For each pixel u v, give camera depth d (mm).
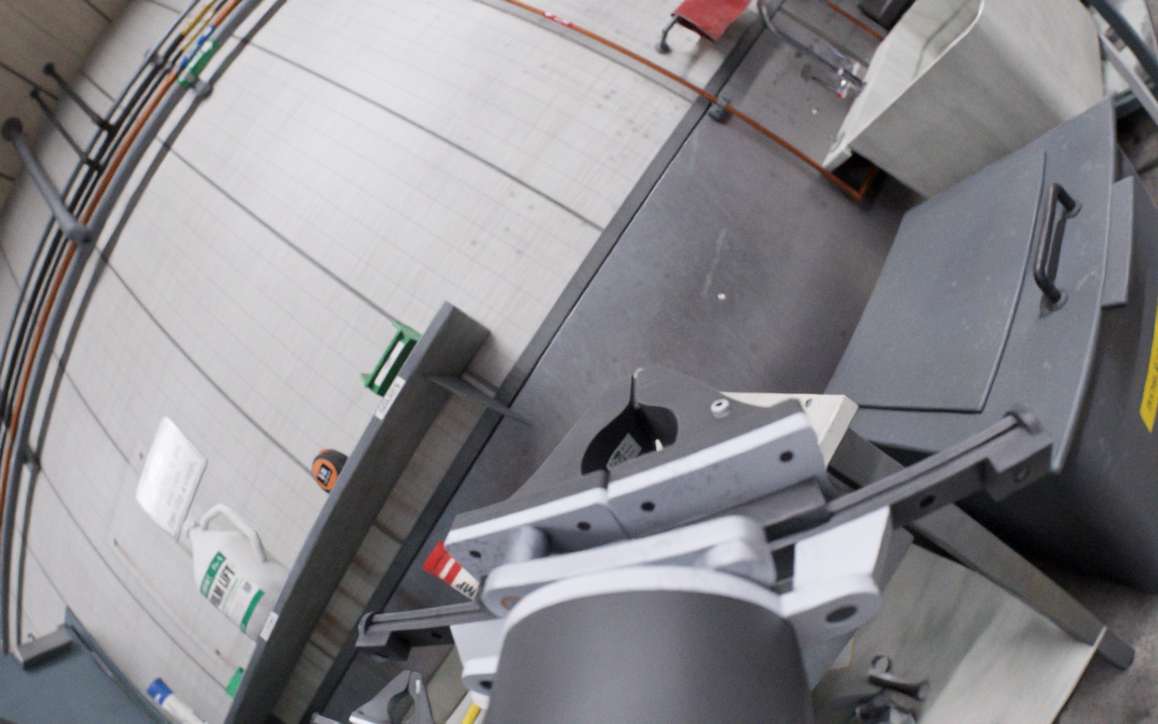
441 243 1007
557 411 982
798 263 1027
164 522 914
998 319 449
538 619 67
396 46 1052
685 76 1063
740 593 65
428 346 680
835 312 1020
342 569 890
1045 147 463
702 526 76
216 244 991
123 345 956
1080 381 297
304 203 1007
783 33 1014
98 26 1008
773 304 1017
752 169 1045
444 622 105
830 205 1044
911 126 743
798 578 74
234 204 1002
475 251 1007
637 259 1016
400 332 690
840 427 330
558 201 1022
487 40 1058
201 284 980
